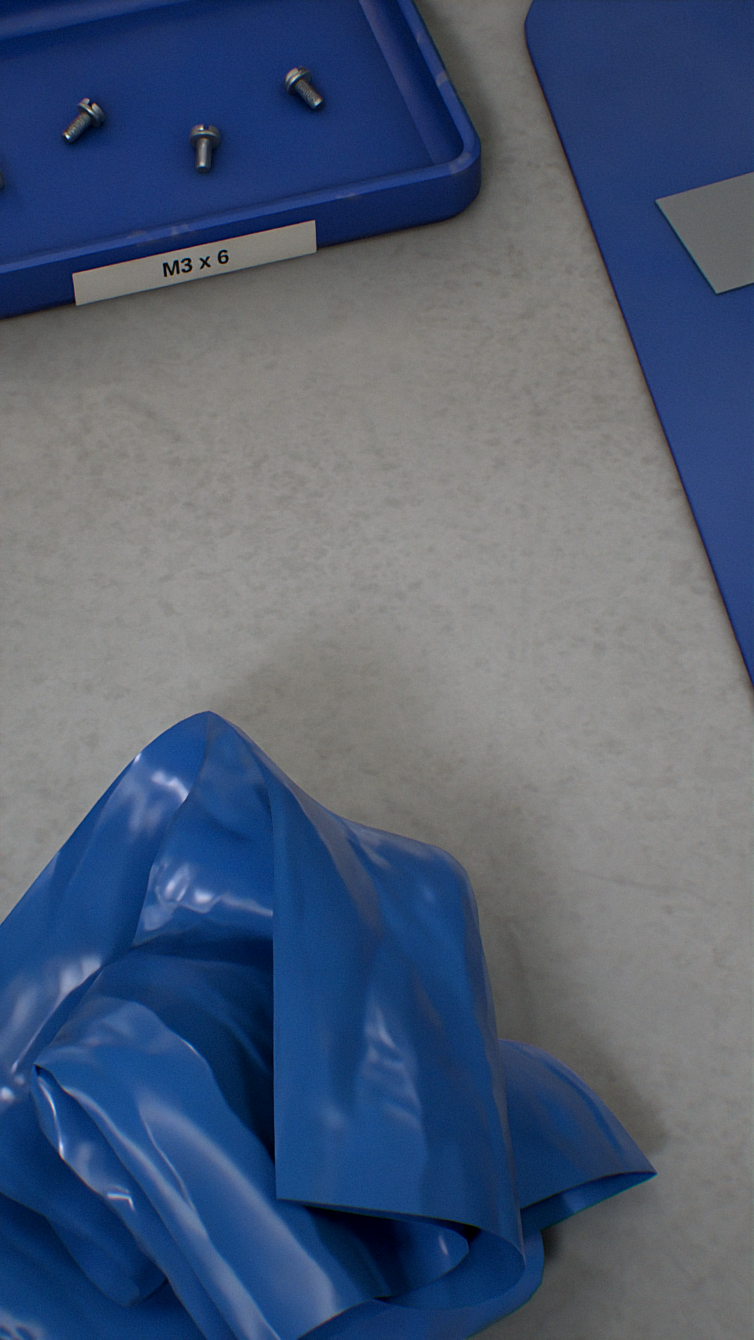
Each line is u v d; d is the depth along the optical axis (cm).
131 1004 43.8
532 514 56.2
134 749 53.3
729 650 54.1
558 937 50.5
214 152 61.9
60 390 58.6
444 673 54.0
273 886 46.5
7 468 57.4
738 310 58.9
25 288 59.1
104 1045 42.8
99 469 57.3
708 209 60.6
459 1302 43.5
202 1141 42.0
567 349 58.7
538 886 51.2
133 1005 43.8
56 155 62.0
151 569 55.8
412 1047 43.7
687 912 50.7
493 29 64.5
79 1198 44.3
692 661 54.0
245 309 59.7
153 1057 42.7
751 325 58.6
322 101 62.4
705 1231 47.1
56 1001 46.4
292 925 43.8
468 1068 44.1
